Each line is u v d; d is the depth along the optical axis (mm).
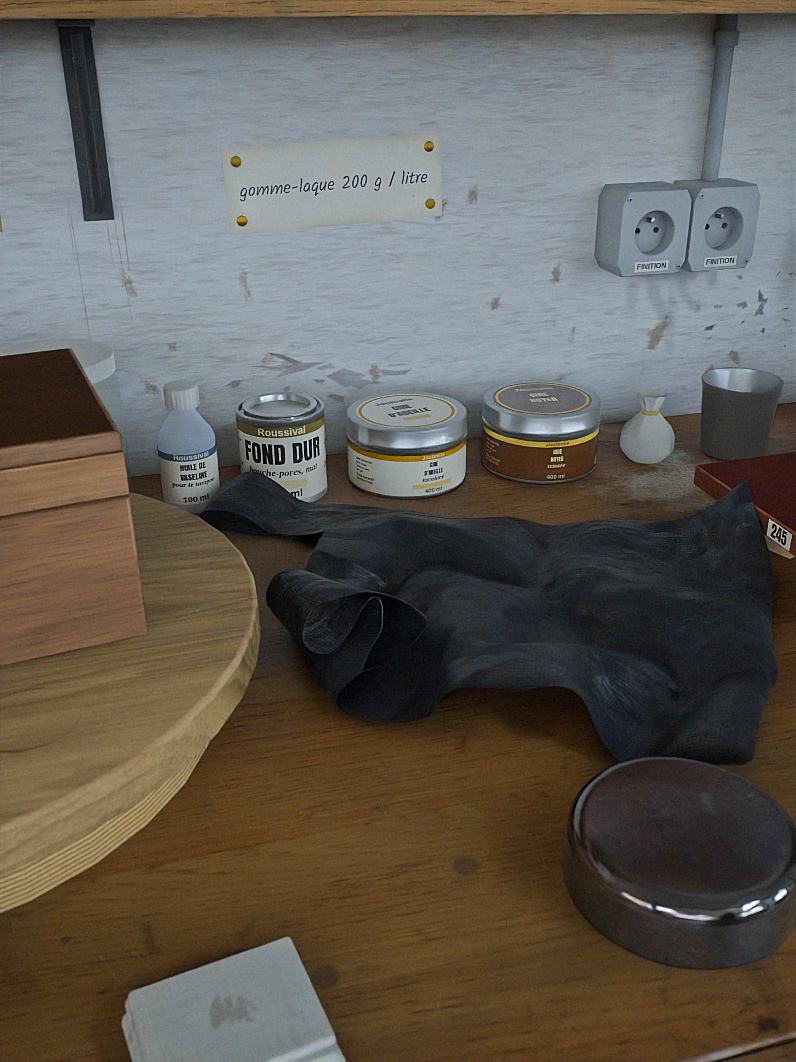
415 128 893
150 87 823
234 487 838
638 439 938
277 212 890
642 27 910
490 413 914
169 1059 389
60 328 883
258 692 634
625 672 613
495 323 992
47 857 484
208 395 945
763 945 448
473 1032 421
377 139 888
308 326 943
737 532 732
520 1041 417
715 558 738
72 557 516
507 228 955
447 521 792
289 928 470
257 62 837
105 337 897
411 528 773
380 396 937
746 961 449
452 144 908
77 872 500
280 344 943
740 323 1067
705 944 440
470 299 975
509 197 943
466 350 996
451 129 902
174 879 497
